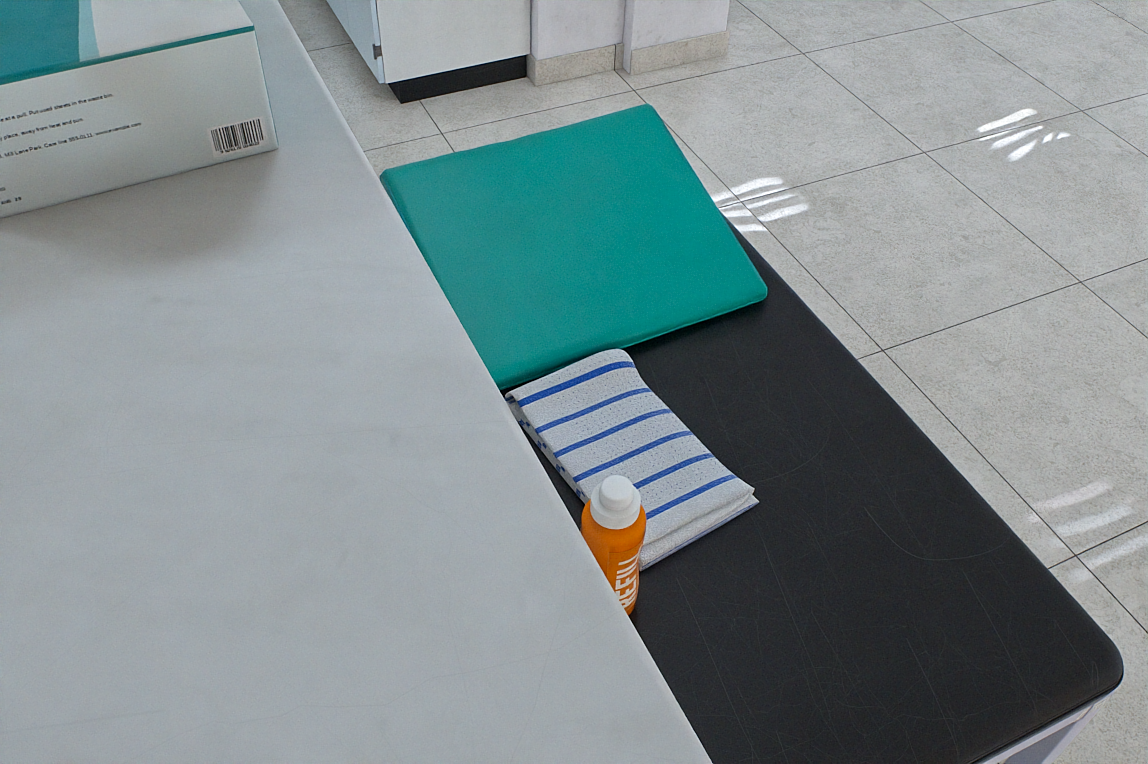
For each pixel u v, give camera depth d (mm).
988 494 1976
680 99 2962
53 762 224
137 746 227
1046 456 2047
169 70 351
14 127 339
